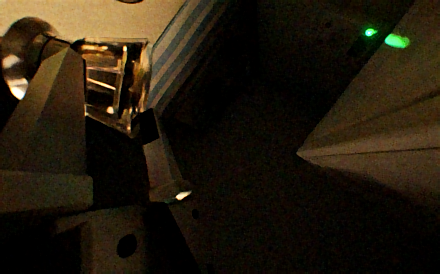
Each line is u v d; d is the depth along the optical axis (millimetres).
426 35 112
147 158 119
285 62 689
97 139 1175
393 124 73
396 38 191
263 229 830
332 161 164
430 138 57
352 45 407
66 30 254
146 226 56
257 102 956
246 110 967
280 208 824
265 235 822
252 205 865
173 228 64
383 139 77
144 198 903
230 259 849
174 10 368
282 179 845
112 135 1154
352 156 115
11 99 823
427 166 72
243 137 943
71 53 74
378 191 150
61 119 55
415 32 140
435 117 54
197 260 76
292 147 859
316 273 737
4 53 73
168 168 112
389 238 687
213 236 894
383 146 81
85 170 54
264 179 870
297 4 436
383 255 683
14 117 54
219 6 459
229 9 496
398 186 111
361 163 119
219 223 897
